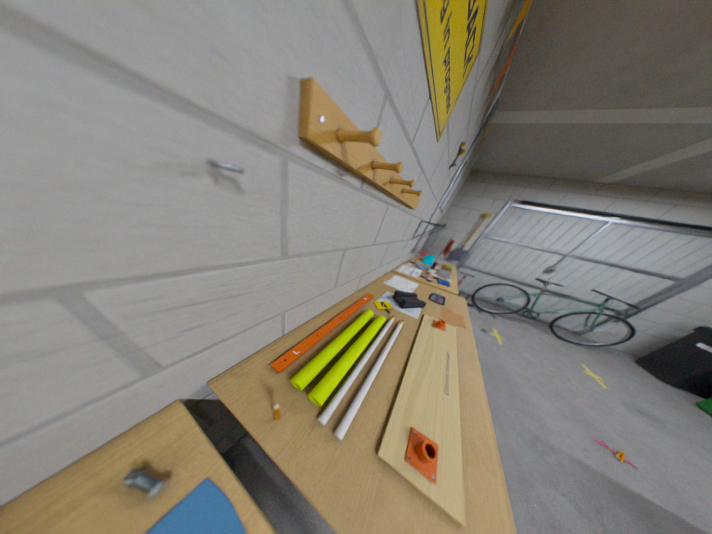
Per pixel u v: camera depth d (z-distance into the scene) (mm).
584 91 855
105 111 114
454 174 1326
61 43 95
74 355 167
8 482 179
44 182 111
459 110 652
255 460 623
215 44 134
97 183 126
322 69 204
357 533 215
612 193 1722
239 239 235
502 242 2370
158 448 245
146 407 262
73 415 193
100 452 230
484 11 409
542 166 1677
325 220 363
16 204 107
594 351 2012
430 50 332
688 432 1185
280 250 306
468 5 350
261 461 624
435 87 419
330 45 197
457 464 295
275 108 187
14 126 96
